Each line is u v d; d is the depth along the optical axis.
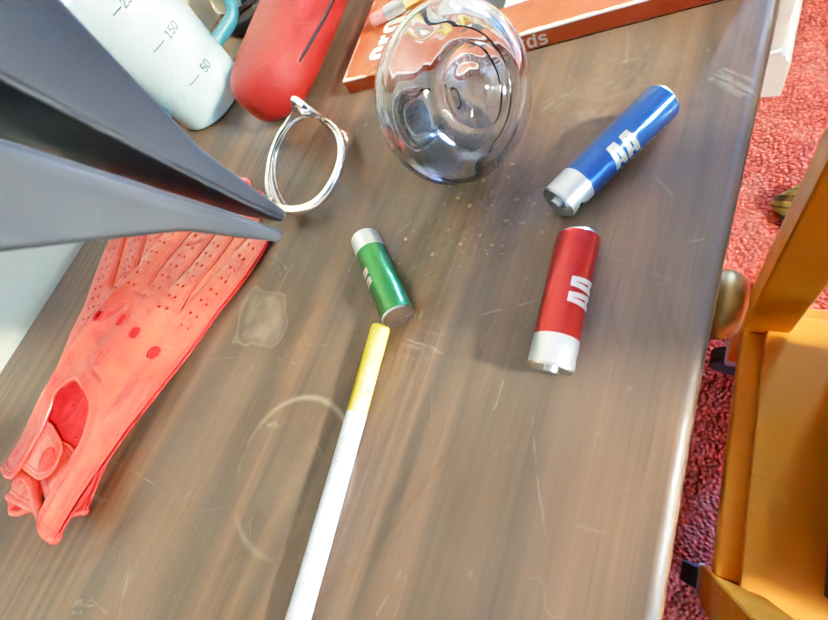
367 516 0.151
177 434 0.214
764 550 0.401
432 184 0.201
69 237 0.074
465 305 0.166
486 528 0.131
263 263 0.238
